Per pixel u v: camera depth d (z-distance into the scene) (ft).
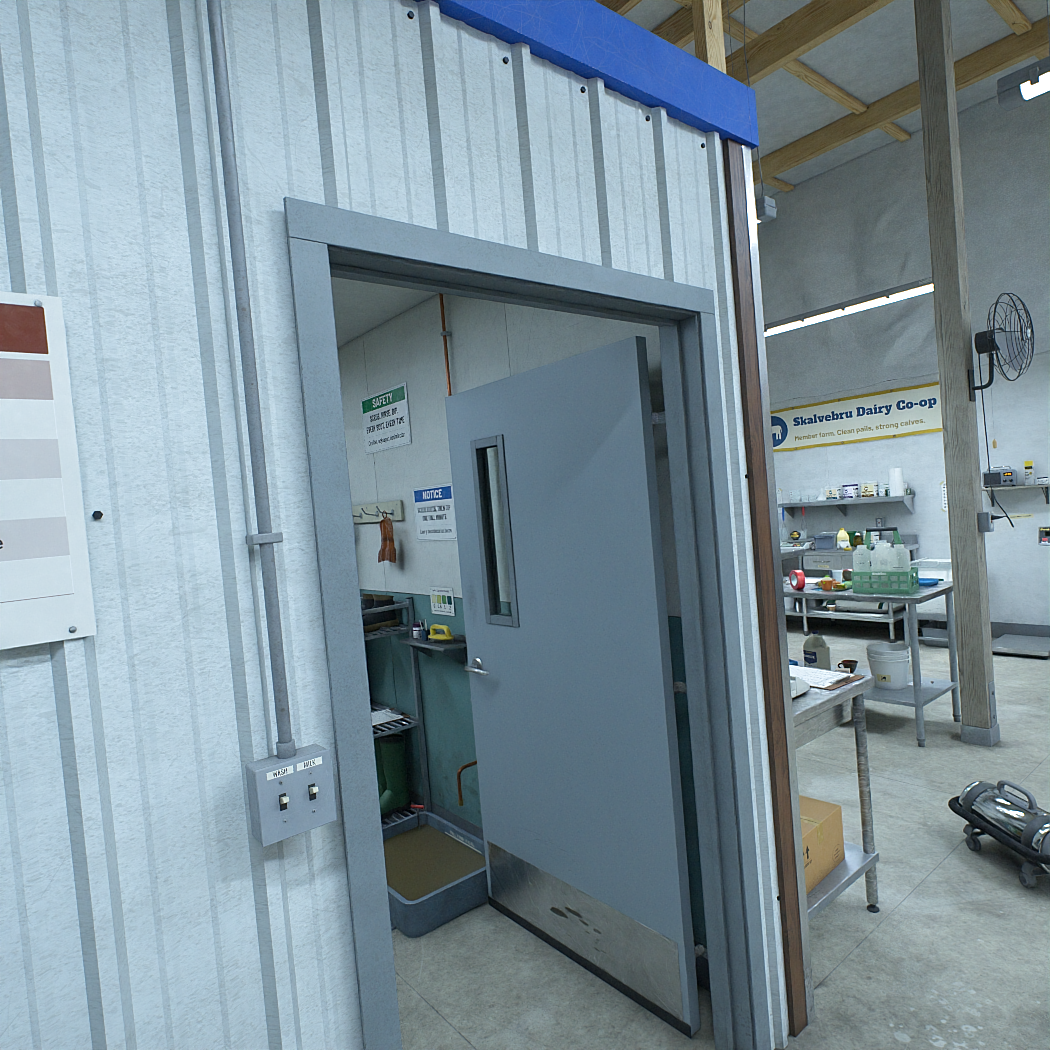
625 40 5.428
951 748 13.227
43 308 3.022
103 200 3.249
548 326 8.413
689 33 15.340
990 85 19.659
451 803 11.136
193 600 3.434
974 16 16.594
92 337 3.204
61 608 3.030
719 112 6.202
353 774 3.840
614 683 7.135
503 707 8.678
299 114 3.865
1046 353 19.879
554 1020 7.132
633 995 7.292
